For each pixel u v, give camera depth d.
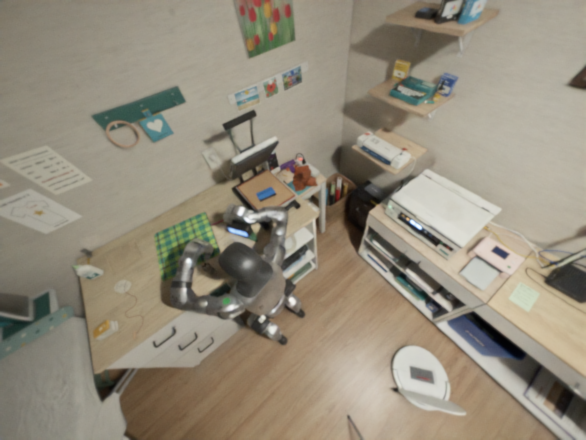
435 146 1.392
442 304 1.438
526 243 1.268
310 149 1.889
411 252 1.353
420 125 1.393
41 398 0.931
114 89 0.913
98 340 0.994
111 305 1.077
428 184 1.344
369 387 1.519
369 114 1.657
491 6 0.923
